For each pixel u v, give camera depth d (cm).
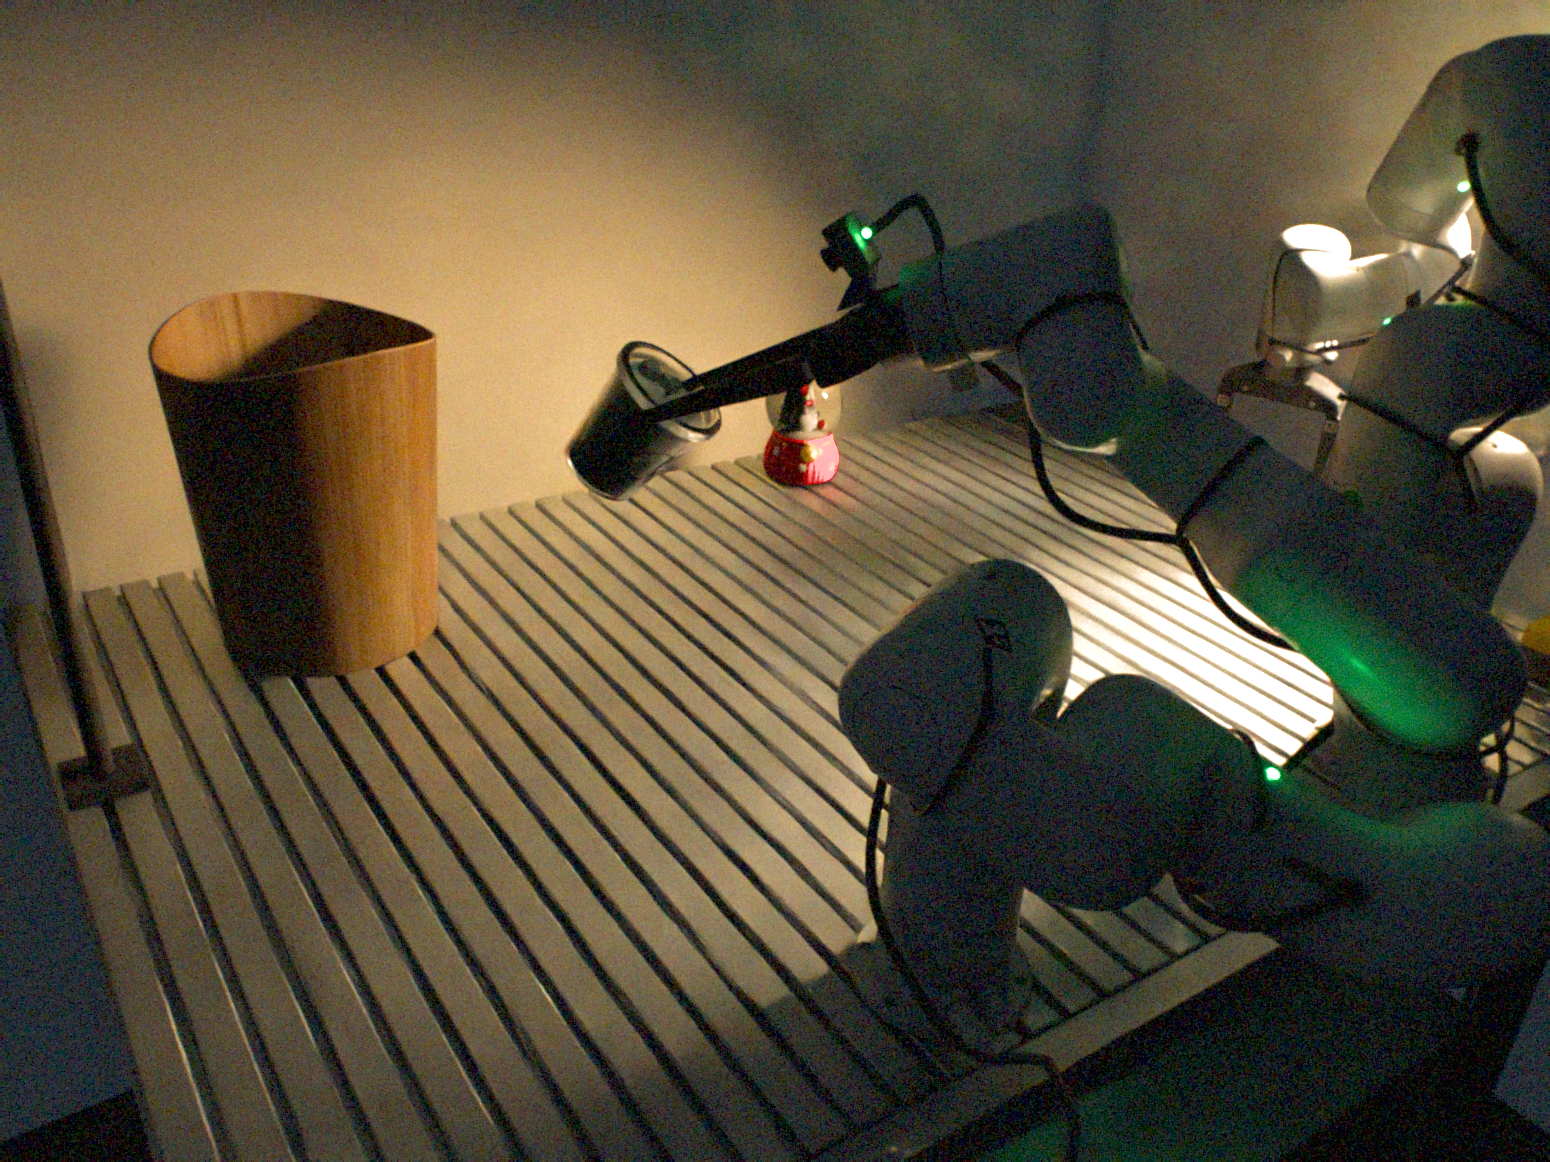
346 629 121.1
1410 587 72.3
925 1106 82.2
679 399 87.5
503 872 99.6
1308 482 76.0
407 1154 77.1
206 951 90.9
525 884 98.5
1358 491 100.8
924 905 84.0
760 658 129.9
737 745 116.1
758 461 175.4
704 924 95.6
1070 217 78.7
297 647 120.9
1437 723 71.9
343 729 115.5
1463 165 107.9
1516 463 102.2
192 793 106.5
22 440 92.8
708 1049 85.2
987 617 73.6
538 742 115.1
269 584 117.4
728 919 97.9
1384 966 68.1
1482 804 71.3
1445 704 71.2
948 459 179.2
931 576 147.3
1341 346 134.6
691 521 159.1
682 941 93.9
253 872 98.5
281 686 121.2
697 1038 85.9
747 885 99.6
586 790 109.2
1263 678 130.6
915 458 179.0
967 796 69.7
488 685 123.0
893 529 158.1
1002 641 72.8
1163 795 68.1
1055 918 97.8
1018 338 79.4
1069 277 77.7
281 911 94.8
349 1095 82.1
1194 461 84.9
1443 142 107.1
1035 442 85.8
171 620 133.4
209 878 97.6
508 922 95.8
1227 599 145.6
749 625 135.5
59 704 117.0
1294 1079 149.7
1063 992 91.1
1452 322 94.0
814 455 164.5
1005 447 184.2
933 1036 86.4
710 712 120.6
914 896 84.3
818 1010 89.3
